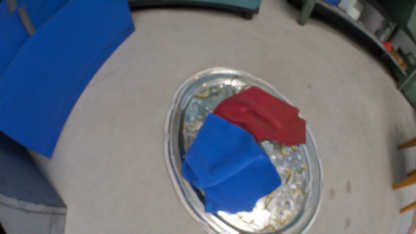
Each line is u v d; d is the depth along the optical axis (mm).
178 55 443
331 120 350
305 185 262
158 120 330
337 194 242
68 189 215
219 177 245
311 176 265
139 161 280
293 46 519
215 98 365
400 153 270
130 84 380
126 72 404
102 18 333
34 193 108
